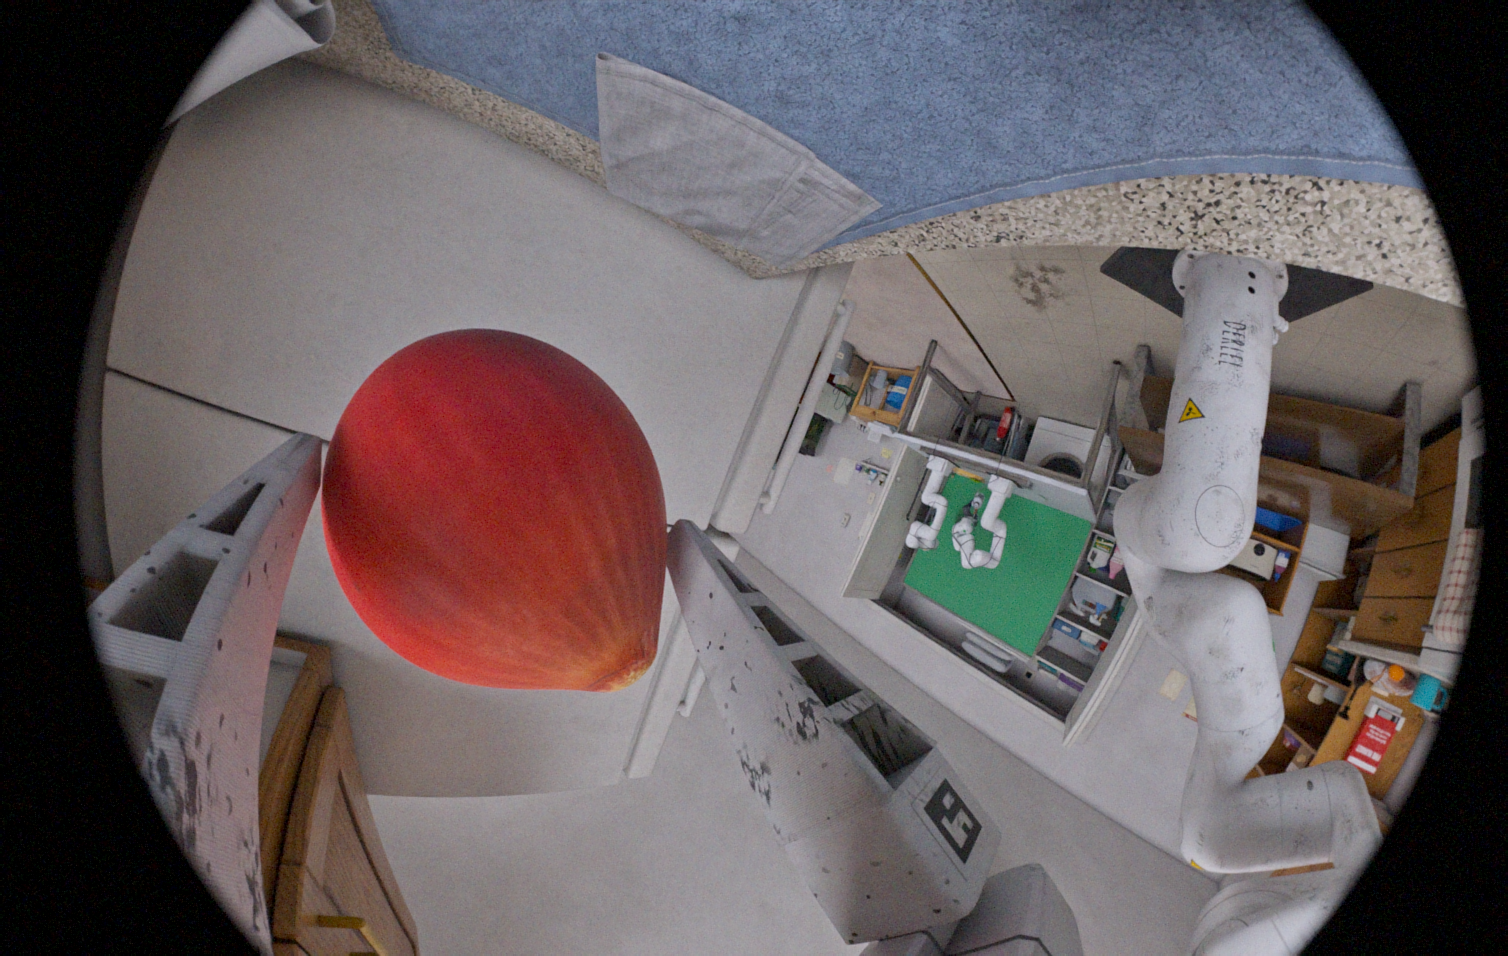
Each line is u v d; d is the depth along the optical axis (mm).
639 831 943
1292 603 1032
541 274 272
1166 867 938
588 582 51
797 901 844
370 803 527
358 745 235
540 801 882
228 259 97
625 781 1126
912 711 2344
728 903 781
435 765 300
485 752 341
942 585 2817
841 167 168
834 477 3983
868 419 3323
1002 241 176
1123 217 113
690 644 493
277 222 118
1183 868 897
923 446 2267
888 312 2283
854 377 3482
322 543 204
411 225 192
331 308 172
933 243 209
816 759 51
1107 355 1486
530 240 256
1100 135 83
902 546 3259
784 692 58
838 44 94
